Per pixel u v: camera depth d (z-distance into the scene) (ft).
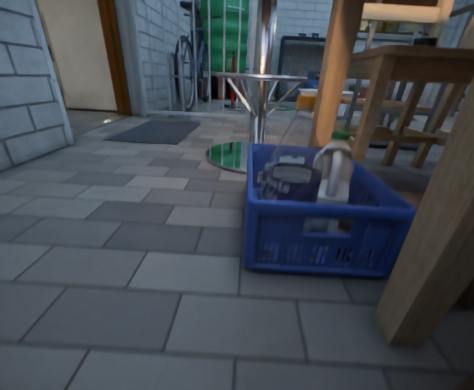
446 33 12.708
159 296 1.372
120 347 1.110
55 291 1.365
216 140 4.690
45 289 1.374
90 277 1.469
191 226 2.015
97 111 7.036
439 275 0.940
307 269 1.527
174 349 1.114
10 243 1.707
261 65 3.150
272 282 1.511
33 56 3.116
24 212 2.071
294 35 12.967
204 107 9.194
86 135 4.507
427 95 14.135
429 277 0.947
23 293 1.342
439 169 0.910
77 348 1.096
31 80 3.108
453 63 1.978
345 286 1.513
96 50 6.304
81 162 3.224
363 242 1.417
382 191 1.635
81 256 1.628
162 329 1.198
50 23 6.058
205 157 3.699
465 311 1.391
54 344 1.106
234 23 10.790
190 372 1.032
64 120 3.708
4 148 2.834
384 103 4.765
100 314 1.253
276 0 2.873
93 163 3.214
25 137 3.073
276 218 1.380
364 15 2.871
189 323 1.234
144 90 6.174
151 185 2.694
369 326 1.273
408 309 1.046
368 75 2.221
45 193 2.396
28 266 1.523
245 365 1.069
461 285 0.962
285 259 1.523
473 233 0.837
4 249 1.649
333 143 1.764
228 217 2.174
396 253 1.445
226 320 1.260
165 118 6.588
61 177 2.758
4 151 2.817
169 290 1.413
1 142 2.782
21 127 3.010
